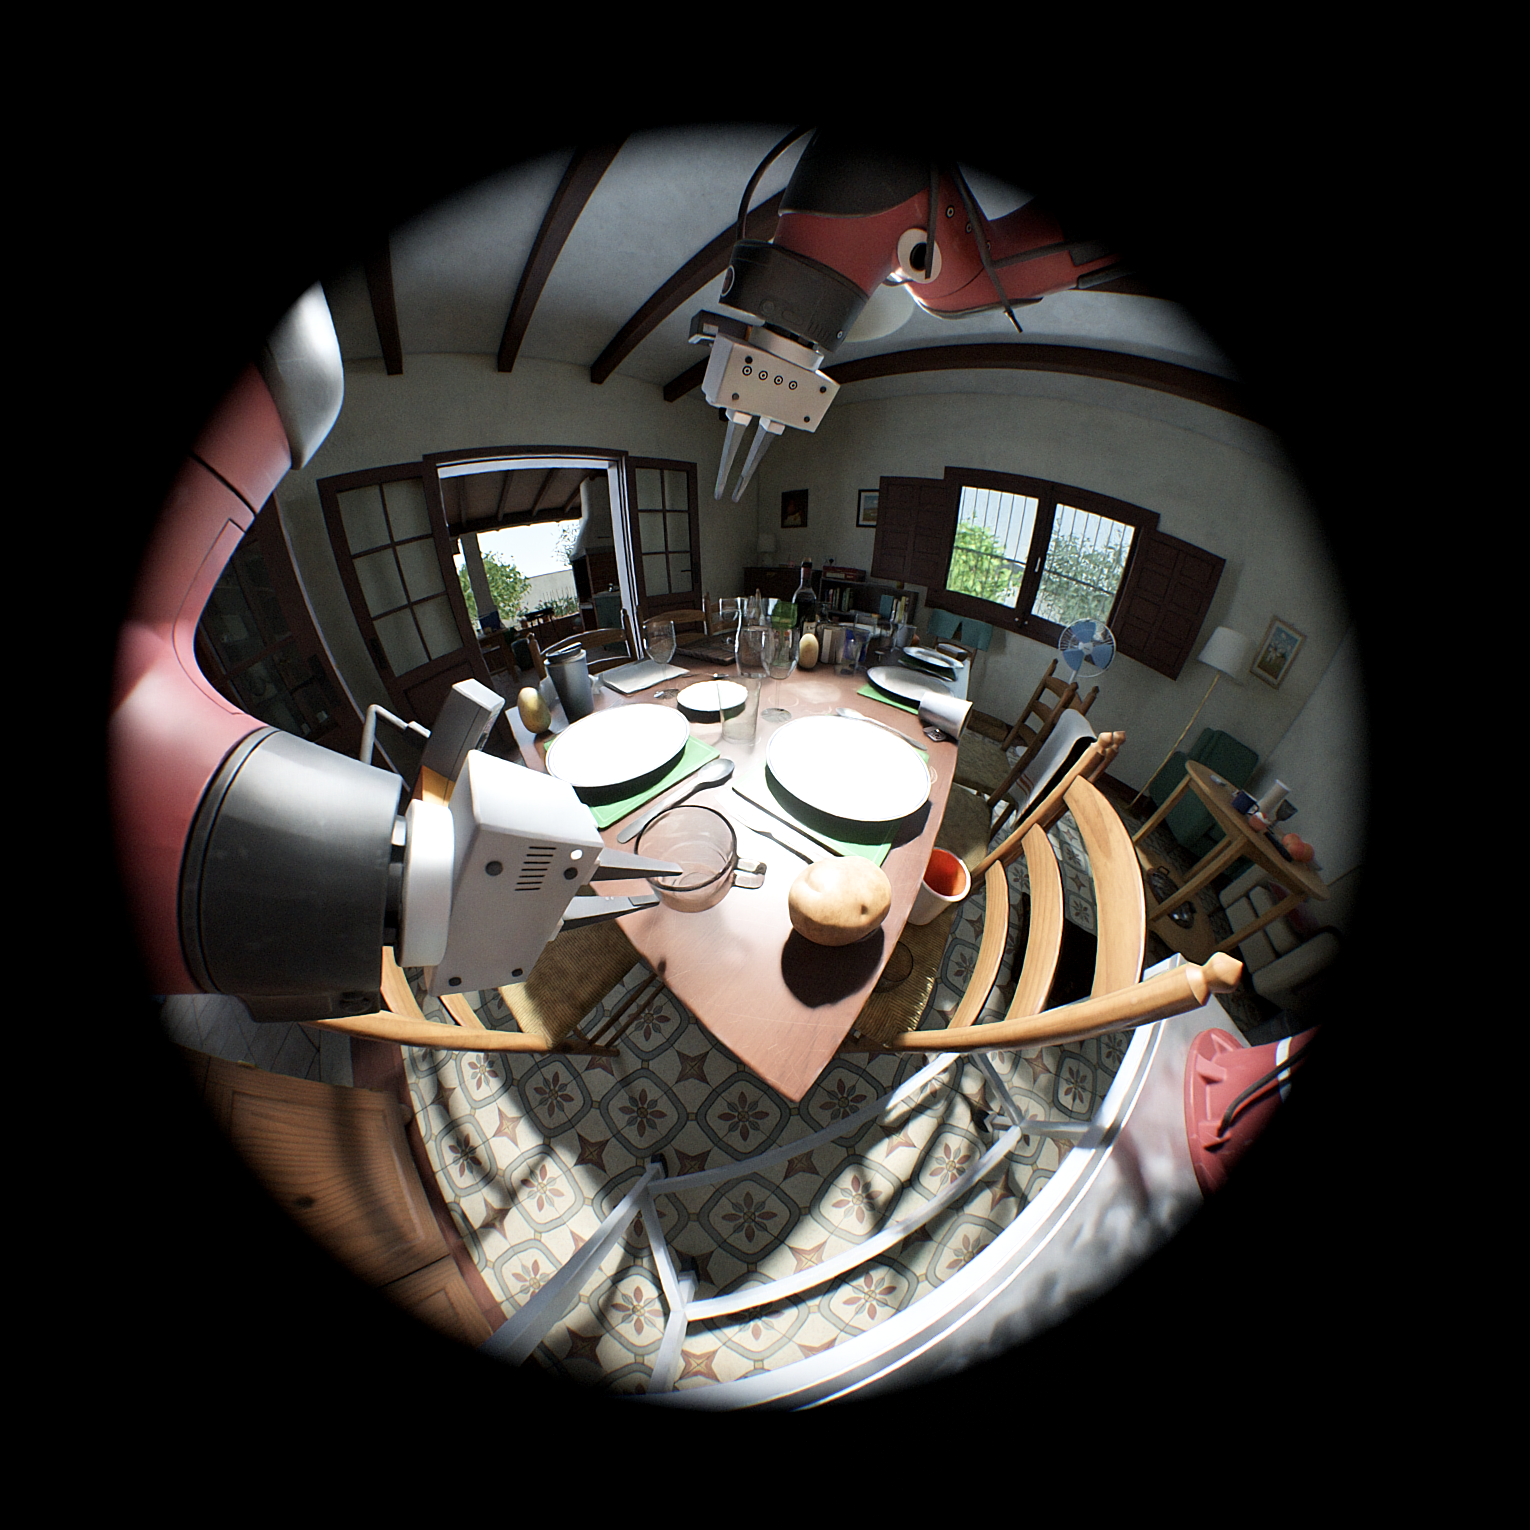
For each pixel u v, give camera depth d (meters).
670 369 1.030
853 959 0.207
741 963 0.210
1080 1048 0.342
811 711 0.568
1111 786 1.364
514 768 0.102
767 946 0.222
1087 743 0.334
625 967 0.452
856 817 0.305
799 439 1.876
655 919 0.241
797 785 0.354
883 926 0.228
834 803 0.328
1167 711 0.838
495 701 0.122
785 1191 0.279
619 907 0.176
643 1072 0.534
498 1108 0.350
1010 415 0.742
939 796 0.363
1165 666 0.739
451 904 0.063
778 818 0.342
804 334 0.077
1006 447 0.921
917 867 0.275
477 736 0.112
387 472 0.457
